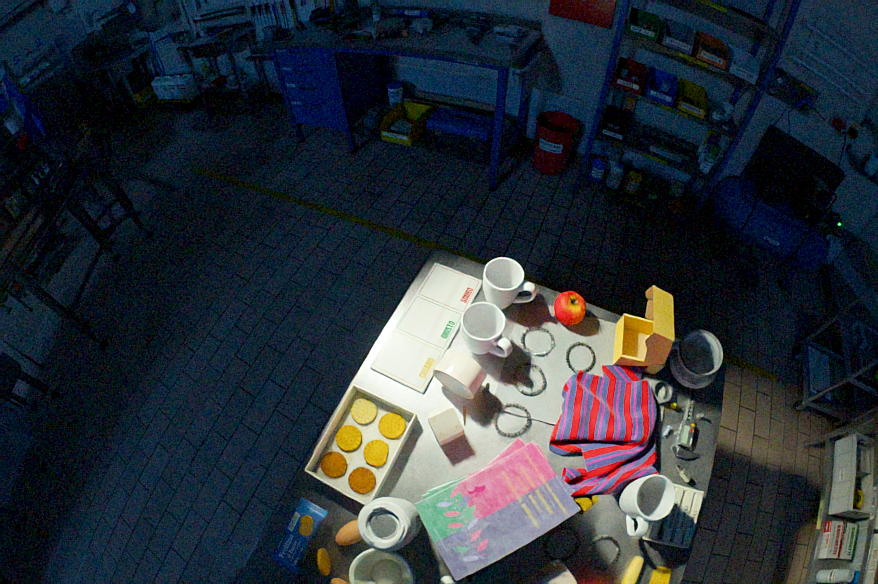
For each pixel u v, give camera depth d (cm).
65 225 239.2
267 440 144.7
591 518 57.1
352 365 165.2
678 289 184.2
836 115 112.5
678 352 68.0
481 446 66.2
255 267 197.9
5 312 182.2
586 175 219.8
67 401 145.3
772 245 168.3
